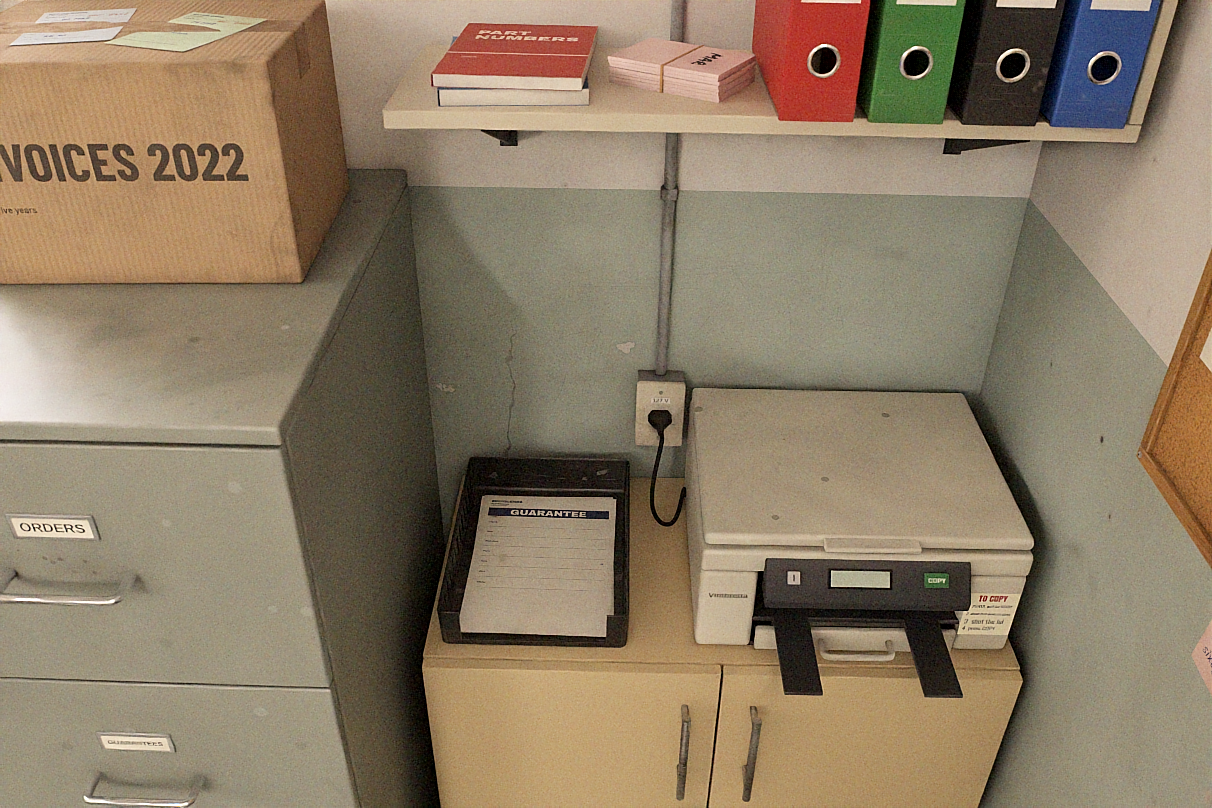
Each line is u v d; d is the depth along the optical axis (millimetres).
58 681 1087
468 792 1511
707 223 1455
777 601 1294
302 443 963
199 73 989
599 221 1457
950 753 1438
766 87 1149
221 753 1146
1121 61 1019
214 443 904
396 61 1337
